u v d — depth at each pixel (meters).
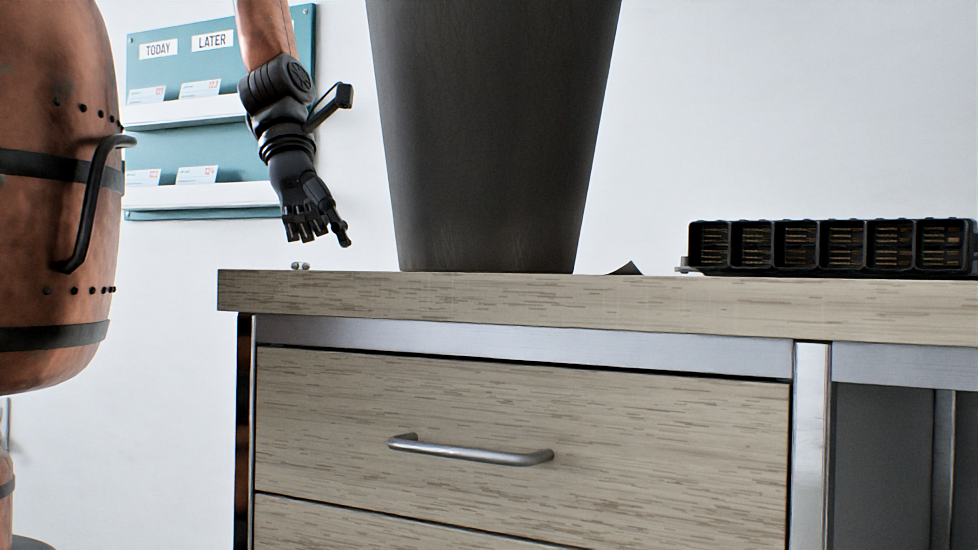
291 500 0.900
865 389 0.862
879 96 1.268
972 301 0.594
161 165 1.960
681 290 0.690
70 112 0.818
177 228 1.954
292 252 1.795
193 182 1.862
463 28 0.862
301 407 0.893
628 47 1.449
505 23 0.855
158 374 1.984
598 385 0.739
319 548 0.883
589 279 0.727
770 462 0.672
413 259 0.907
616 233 1.460
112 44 2.055
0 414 2.247
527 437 0.771
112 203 0.893
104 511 2.073
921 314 0.609
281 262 1.809
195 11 1.925
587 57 0.882
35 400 2.196
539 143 0.871
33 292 0.794
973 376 0.606
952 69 1.223
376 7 0.924
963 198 1.217
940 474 1.188
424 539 0.823
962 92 1.217
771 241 0.703
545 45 0.861
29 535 2.209
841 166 1.293
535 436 0.767
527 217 0.877
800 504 0.659
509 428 0.779
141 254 2.010
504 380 0.782
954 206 1.222
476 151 0.868
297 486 0.896
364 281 0.837
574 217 0.914
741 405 0.682
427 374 0.820
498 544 0.785
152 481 1.995
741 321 0.668
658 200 1.426
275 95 1.165
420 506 0.825
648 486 0.718
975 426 1.211
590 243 1.483
